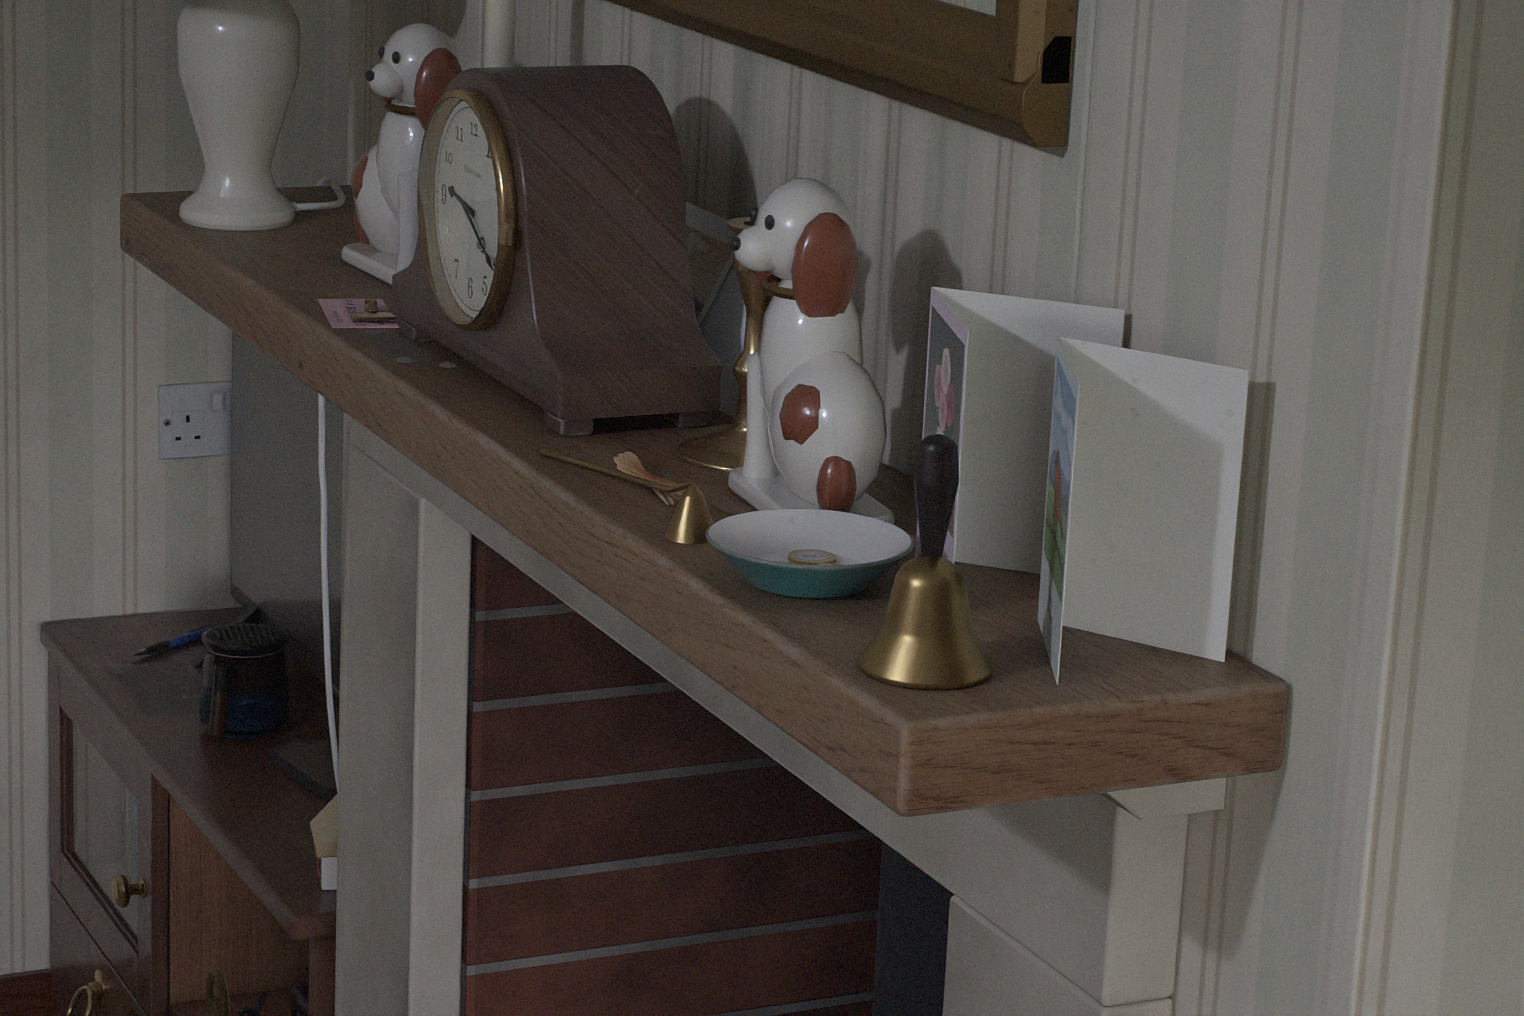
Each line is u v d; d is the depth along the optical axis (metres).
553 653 2.782
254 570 3.808
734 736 2.874
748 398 1.972
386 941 2.852
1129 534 1.741
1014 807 1.875
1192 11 1.742
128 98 3.822
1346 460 1.650
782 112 2.174
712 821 2.886
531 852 2.821
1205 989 1.798
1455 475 1.622
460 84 2.193
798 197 1.915
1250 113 1.702
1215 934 1.786
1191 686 1.685
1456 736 1.663
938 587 1.663
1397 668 1.637
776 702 1.736
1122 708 1.662
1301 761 1.703
